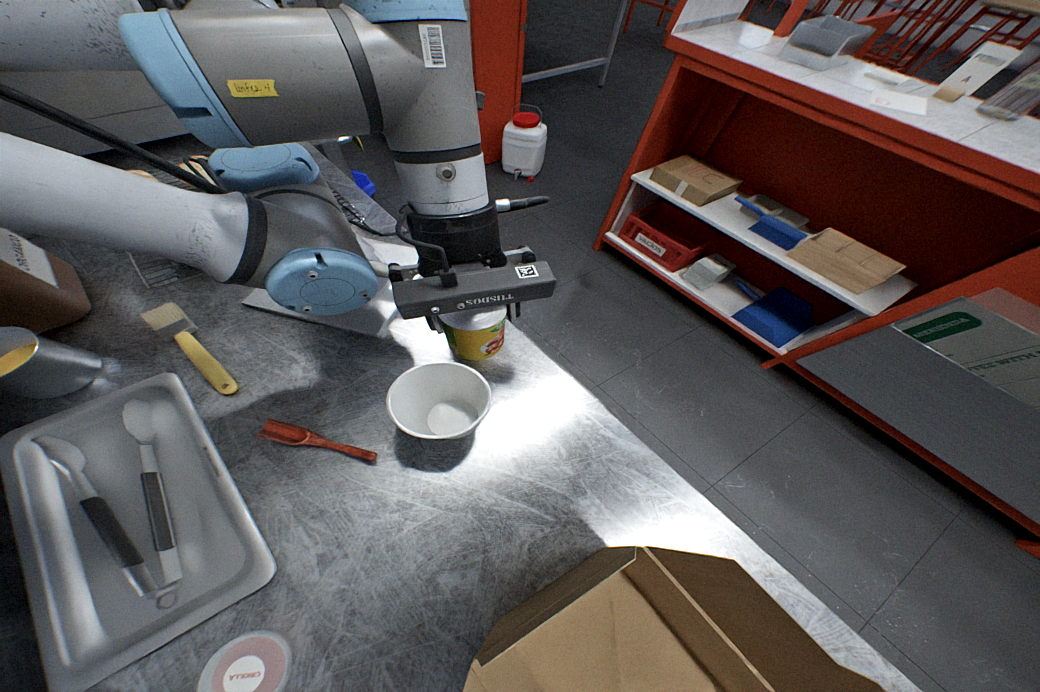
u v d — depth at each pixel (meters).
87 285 0.489
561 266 1.731
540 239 1.826
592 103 2.623
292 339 0.458
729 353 1.505
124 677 0.285
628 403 1.363
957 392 0.977
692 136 1.336
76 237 0.206
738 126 1.211
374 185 2.002
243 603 0.313
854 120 0.797
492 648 0.232
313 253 0.269
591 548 0.347
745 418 1.351
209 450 0.362
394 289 0.257
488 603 0.321
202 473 0.366
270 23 0.157
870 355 1.088
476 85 1.661
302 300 0.299
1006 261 0.765
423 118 0.201
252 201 0.250
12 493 0.334
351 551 0.337
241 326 0.465
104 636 0.296
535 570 0.336
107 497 0.350
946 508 1.209
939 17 2.384
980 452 1.032
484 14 1.448
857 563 1.110
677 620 0.298
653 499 0.374
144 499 0.351
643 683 0.295
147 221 0.214
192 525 0.341
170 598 0.311
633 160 1.294
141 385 0.396
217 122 0.171
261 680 0.267
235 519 0.331
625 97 2.695
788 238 1.136
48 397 0.398
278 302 0.292
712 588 0.238
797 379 1.452
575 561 0.341
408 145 0.215
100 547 0.328
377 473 0.376
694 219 1.505
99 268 0.506
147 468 0.352
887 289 1.081
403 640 0.305
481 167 0.243
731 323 1.444
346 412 0.409
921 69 3.234
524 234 1.841
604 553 0.314
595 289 1.662
